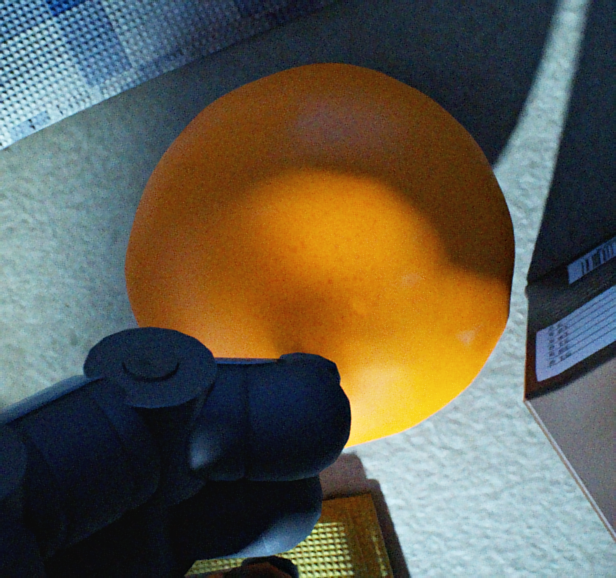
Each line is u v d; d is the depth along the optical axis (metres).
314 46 0.243
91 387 0.137
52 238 0.266
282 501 0.157
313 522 0.161
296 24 0.242
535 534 0.266
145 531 0.155
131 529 0.152
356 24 0.240
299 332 0.208
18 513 0.124
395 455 0.266
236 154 0.205
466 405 0.260
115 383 0.139
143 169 0.257
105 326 0.270
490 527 0.267
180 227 0.207
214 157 0.207
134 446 0.135
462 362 0.214
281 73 0.216
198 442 0.141
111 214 0.261
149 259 0.213
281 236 0.205
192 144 0.212
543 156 0.241
